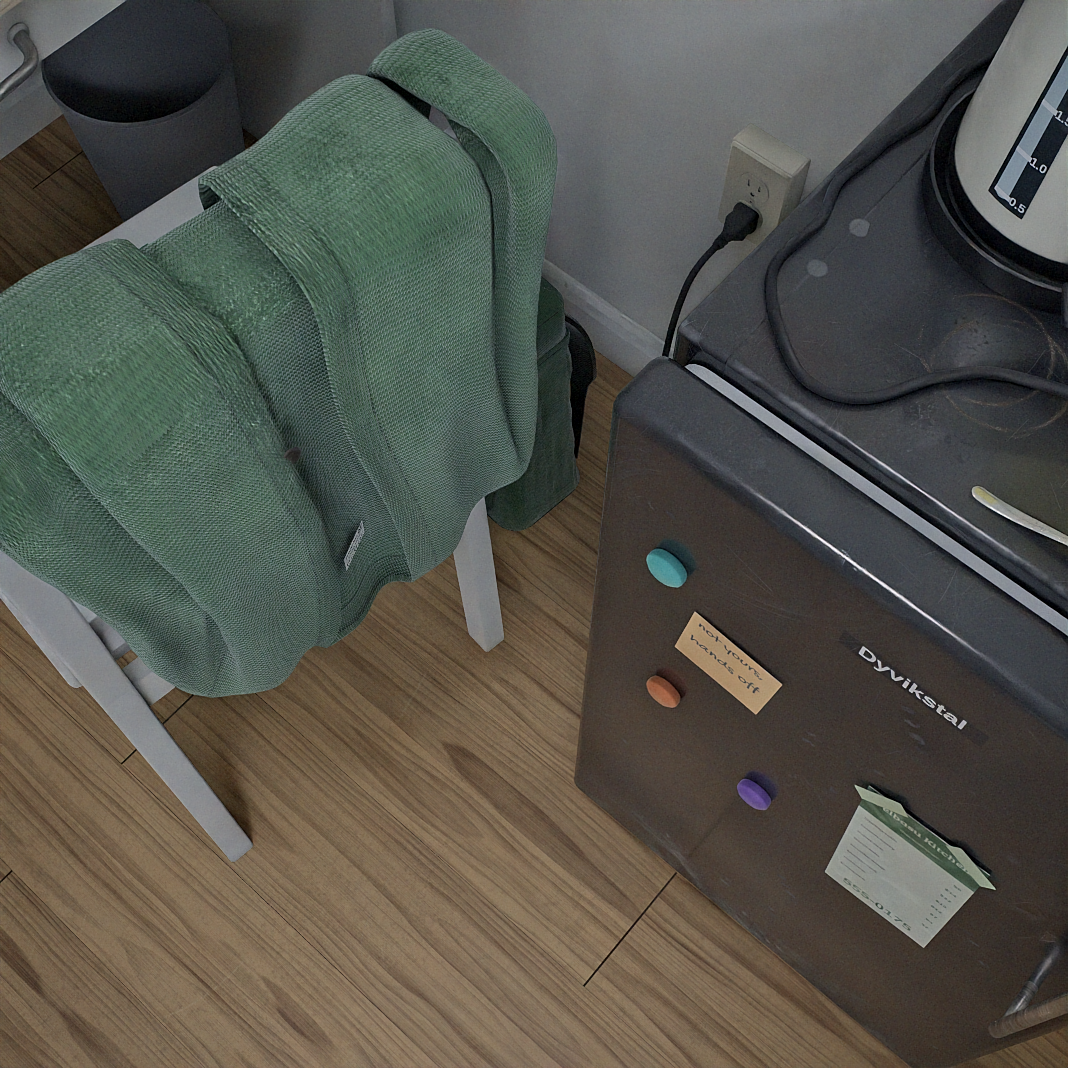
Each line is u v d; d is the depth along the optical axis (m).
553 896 1.487
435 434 0.882
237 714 1.578
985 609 0.731
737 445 0.776
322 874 1.496
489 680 1.599
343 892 1.487
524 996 1.440
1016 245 0.797
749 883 1.294
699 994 1.442
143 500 0.728
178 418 0.708
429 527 0.982
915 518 0.769
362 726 1.572
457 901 1.484
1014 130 0.755
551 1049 1.416
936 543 0.754
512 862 1.503
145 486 0.722
